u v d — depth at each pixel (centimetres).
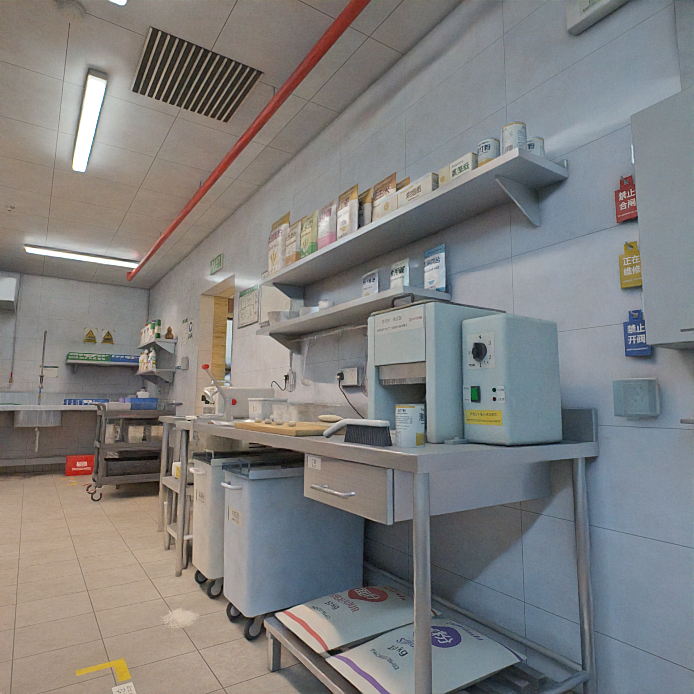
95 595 240.2
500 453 120.9
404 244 229.3
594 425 145.2
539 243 168.4
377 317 161.5
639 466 135.5
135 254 577.0
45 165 359.7
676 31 129.1
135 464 488.0
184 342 555.7
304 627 162.9
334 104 283.5
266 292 364.0
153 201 423.3
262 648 189.8
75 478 599.3
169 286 642.7
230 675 171.0
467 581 183.5
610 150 149.5
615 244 146.0
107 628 205.5
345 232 231.6
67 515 406.6
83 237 518.1
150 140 324.1
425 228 208.1
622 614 136.2
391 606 172.8
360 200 238.2
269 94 274.7
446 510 125.0
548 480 149.4
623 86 147.7
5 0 211.3
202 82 264.0
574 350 154.4
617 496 139.8
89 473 631.5
